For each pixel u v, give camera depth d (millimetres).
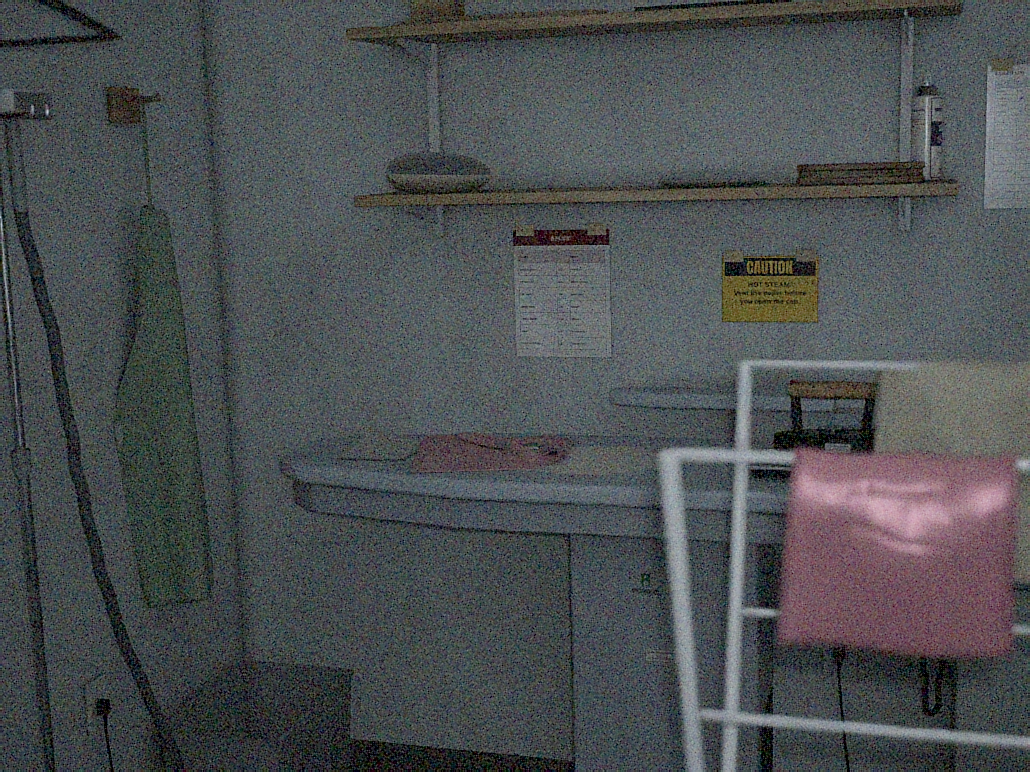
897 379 1388
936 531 958
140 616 3018
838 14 2662
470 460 2780
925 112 2727
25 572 2480
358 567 3353
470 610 3288
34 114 2460
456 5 2901
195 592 2985
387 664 3375
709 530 2534
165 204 3084
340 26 3140
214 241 3297
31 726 2658
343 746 3313
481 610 3280
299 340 3298
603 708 2735
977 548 956
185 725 3141
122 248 2924
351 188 3197
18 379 2425
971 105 2790
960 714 2539
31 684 2656
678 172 2825
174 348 2941
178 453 2952
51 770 2538
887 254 2883
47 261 2679
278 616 3439
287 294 3287
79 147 2771
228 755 2992
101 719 2869
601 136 3012
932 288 2869
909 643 984
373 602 3358
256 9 3190
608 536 2673
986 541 954
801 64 2870
